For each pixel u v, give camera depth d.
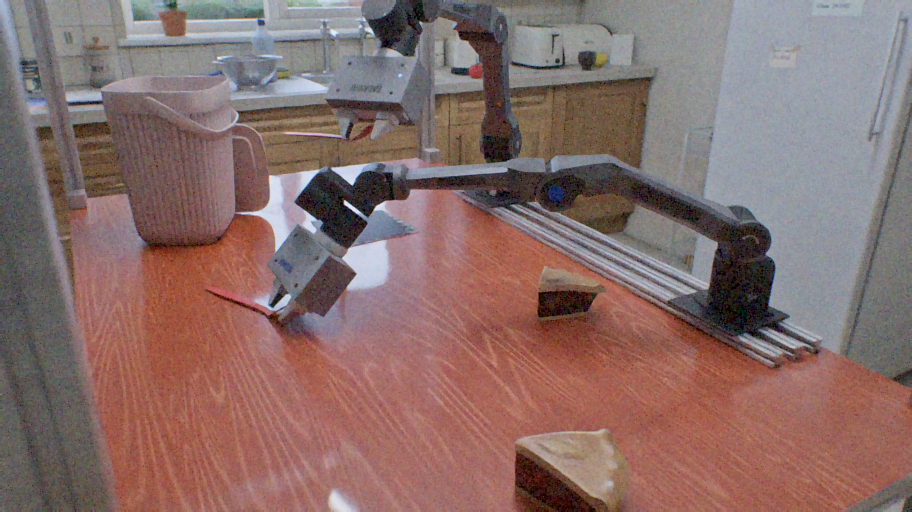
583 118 3.307
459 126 2.971
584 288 1.065
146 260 1.280
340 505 0.692
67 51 2.643
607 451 0.696
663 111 3.405
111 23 2.685
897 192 1.965
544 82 3.072
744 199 2.309
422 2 1.076
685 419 0.832
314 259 1.012
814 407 0.858
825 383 0.909
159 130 1.237
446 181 1.004
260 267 1.254
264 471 0.739
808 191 2.102
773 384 0.906
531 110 3.135
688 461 0.760
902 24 1.787
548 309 1.061
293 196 1.657
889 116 1.857
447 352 0.976
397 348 0.985
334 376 0.915
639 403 0.863
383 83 1.019
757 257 0.983
